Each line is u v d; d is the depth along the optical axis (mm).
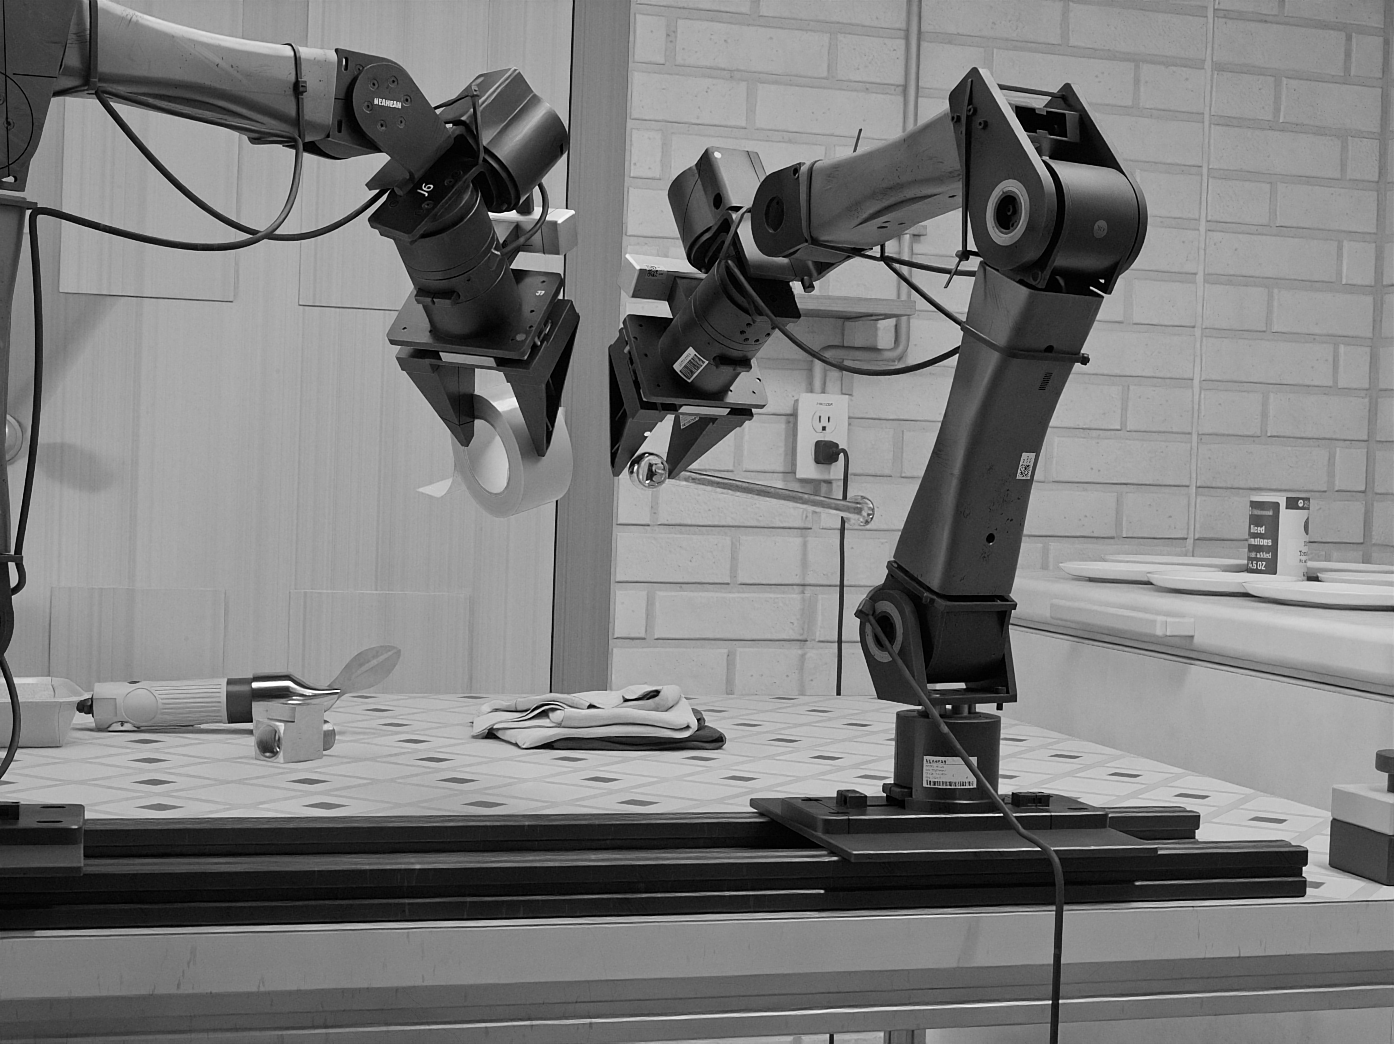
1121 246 1206
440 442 2744
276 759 1692
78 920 1082
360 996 1121
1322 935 1272
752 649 2877
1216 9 3042
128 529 2637
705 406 1536
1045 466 2993
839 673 2767
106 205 2612
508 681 2781
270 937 1097
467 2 2729
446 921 1135
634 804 1550
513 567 2777
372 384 2716
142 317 2632
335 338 2701
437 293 1347
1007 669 1301
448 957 1124
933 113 2920
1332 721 1980
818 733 2009
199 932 1088
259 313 2673
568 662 2803
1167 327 3039
